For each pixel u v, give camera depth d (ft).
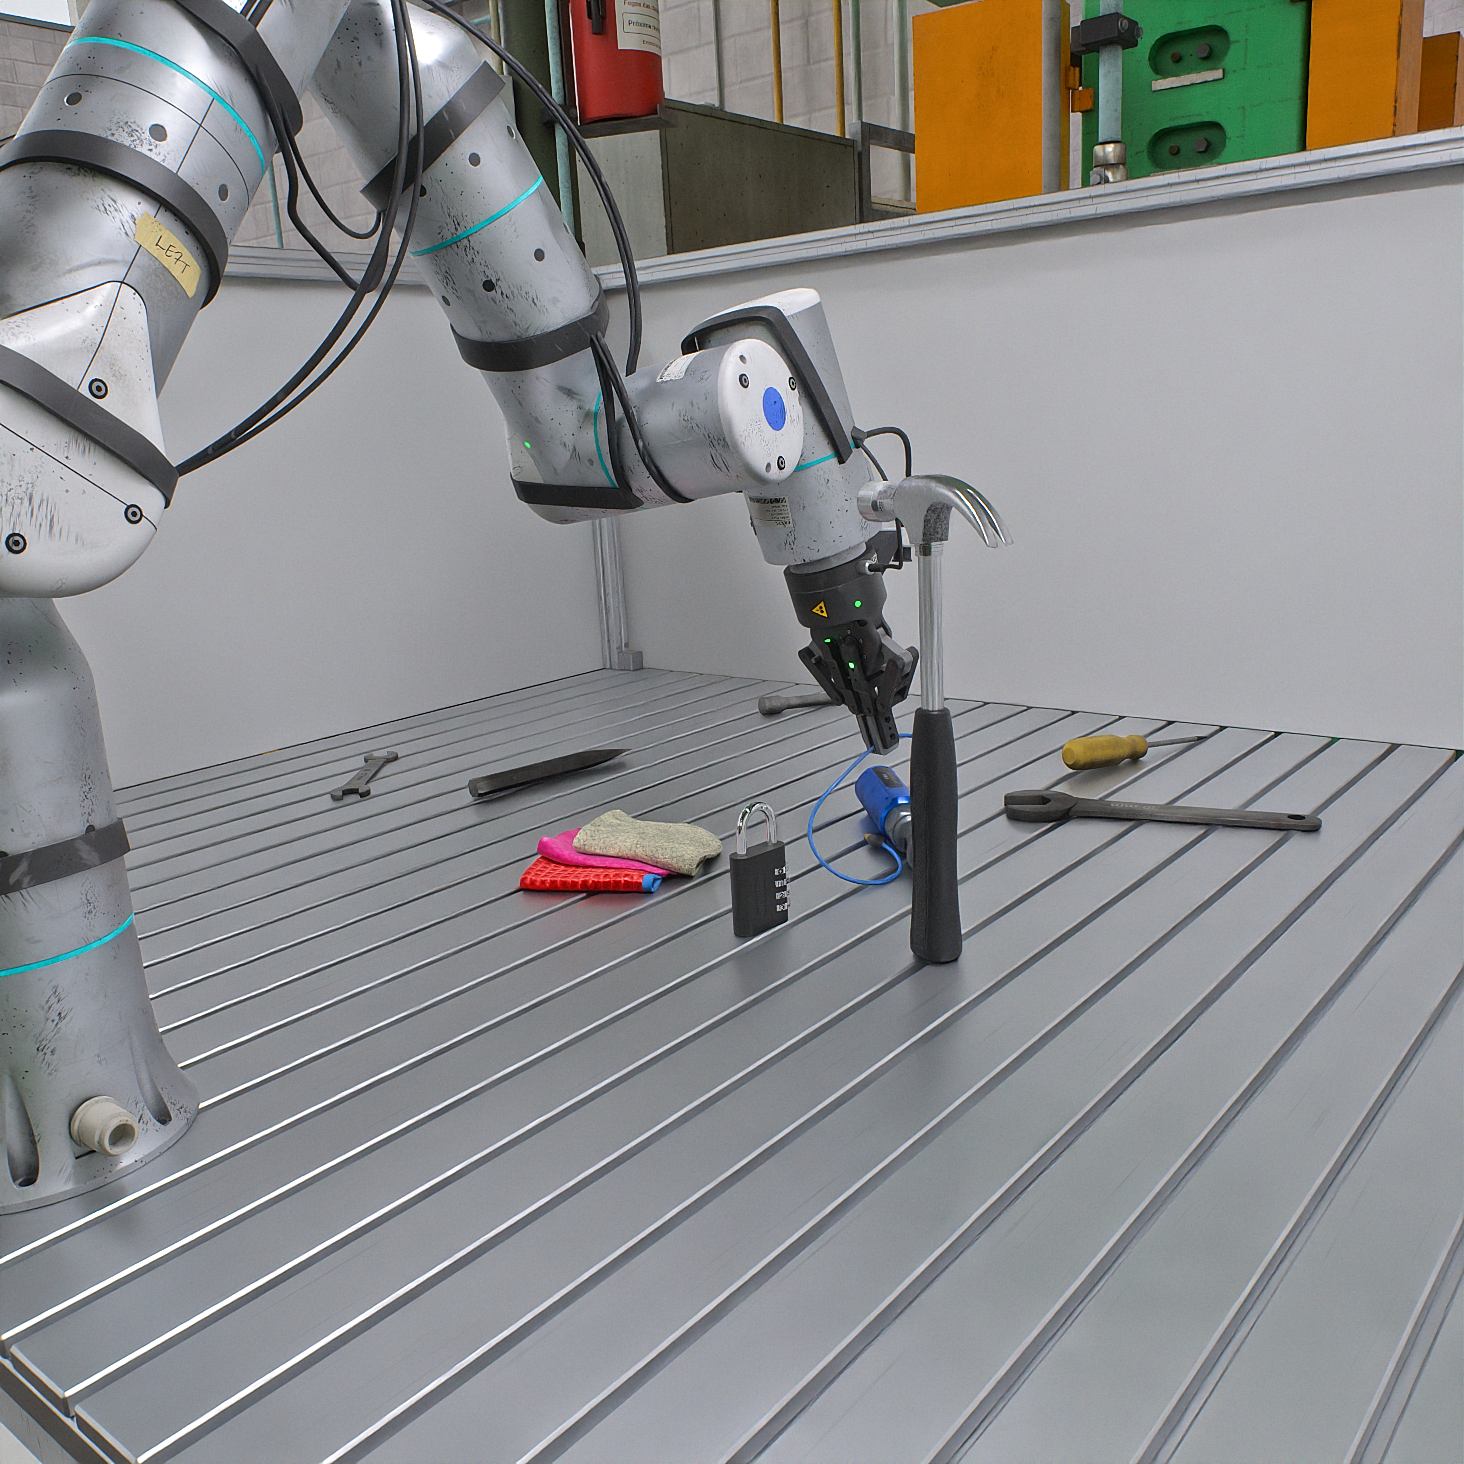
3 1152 2.206
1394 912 3.130
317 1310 1.905
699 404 2.933
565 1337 1.819
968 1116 2.324
